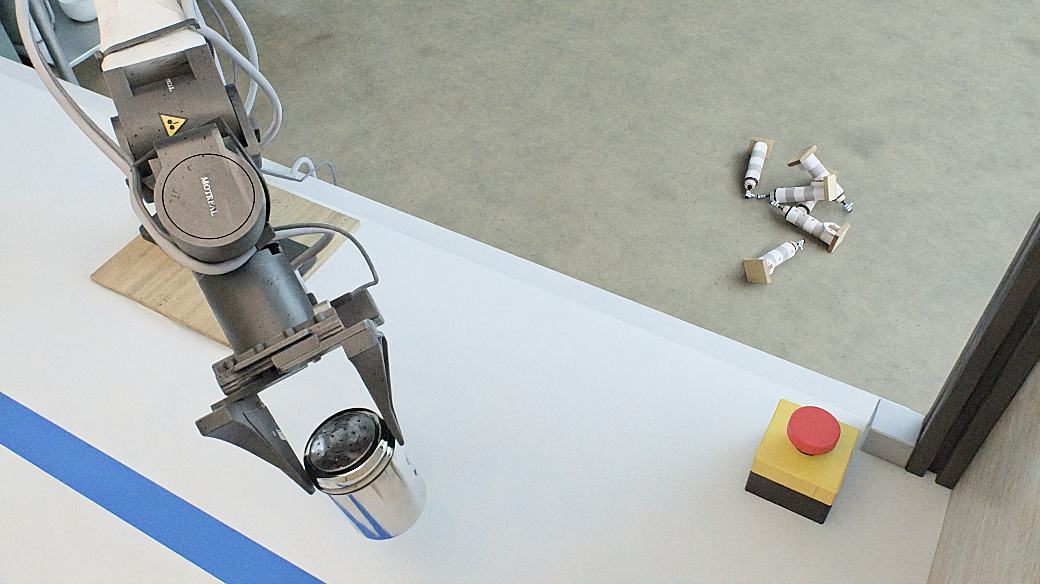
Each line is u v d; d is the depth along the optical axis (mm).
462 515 747
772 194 2075
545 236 2047
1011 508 526
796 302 1890
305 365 607
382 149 2280
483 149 2268
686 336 875
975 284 1910
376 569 717
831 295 1900
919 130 2270
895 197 2103
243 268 547
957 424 708
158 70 574
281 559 725
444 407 822
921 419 756
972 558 575
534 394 829
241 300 546
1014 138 2238
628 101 2389
